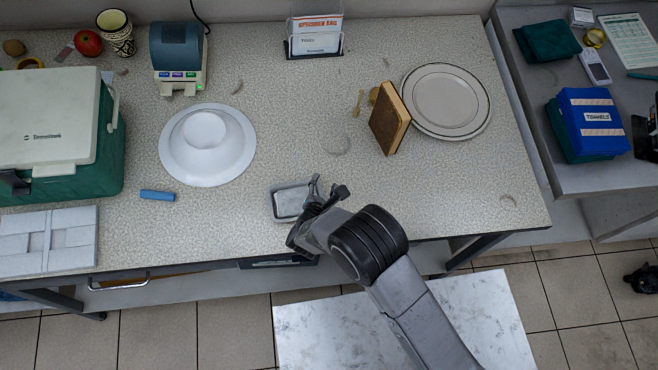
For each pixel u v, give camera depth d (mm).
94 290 1055
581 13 1354
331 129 1194
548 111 1218
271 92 1226
